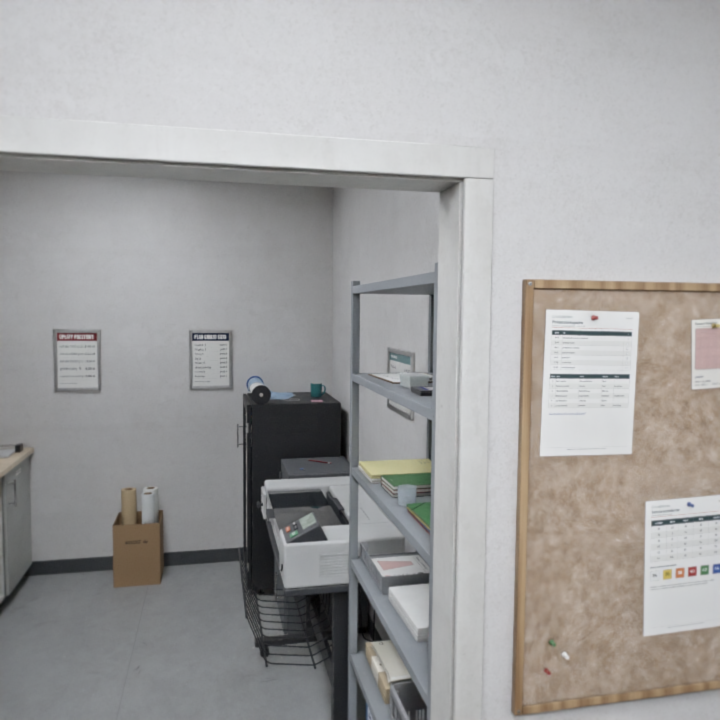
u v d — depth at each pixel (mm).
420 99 1251
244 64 1178
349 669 2587
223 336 4723
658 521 1414
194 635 3742
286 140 1190
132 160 1149
